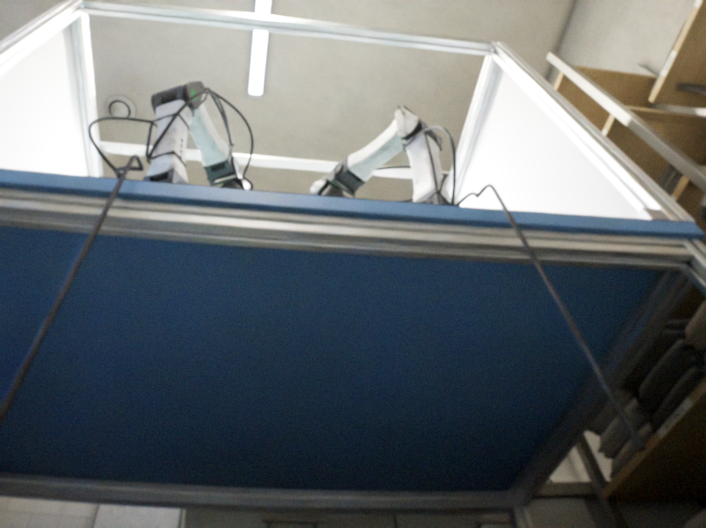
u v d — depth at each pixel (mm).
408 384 947
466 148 1758
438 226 735
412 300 826
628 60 2006
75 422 990
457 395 972
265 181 2905
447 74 2598
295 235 695
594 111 1858
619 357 879
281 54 2519
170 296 806
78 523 1641
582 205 1113
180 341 864
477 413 1009
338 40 2490
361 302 825
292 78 2586
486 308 843
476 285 814
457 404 989
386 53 2531
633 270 811
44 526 1616
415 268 789
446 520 1296
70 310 819
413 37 1548
